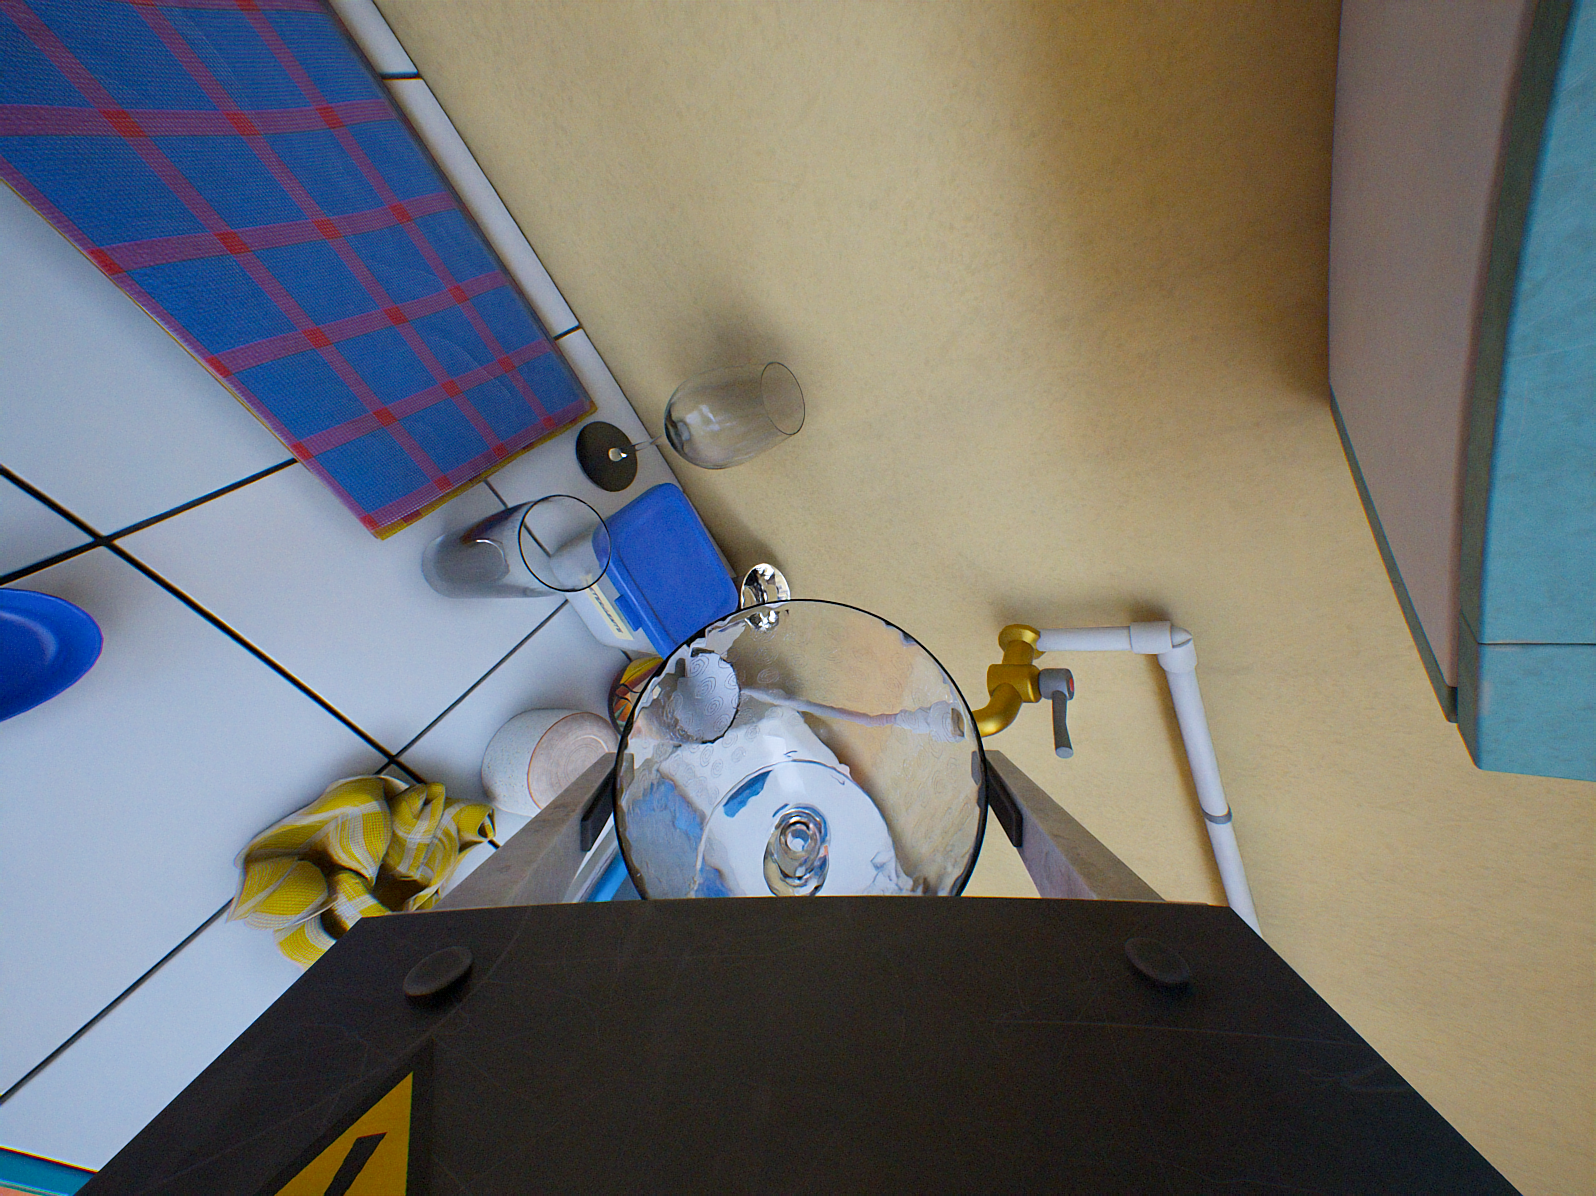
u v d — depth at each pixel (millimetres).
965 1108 57
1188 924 79
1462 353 167
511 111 502
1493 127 145
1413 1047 765
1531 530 167
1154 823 713
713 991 68
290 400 399
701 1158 53
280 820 393
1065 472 491
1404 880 615
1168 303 396
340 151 441
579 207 527
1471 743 212
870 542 624
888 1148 54
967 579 601
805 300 491
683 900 81
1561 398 150
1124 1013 66
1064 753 465
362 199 447
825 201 441
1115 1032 64
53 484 345
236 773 382
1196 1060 62
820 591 704
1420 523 221
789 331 514
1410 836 581
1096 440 465
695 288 526
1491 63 146
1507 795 520
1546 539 167
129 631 357
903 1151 54
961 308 446
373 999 69
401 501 436
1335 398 371
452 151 524
